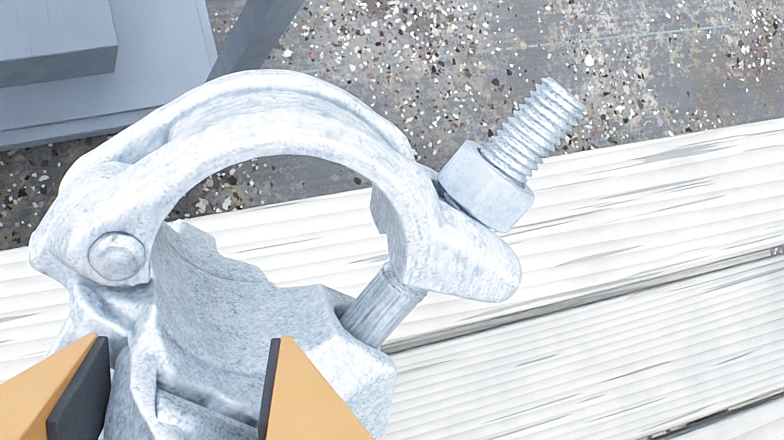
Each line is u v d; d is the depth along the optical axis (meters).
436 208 0.163
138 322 0.159
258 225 0.500
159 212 0.148
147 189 0.147
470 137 1.445
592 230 0.579
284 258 0.503
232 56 0.898
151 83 1.052
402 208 0.159
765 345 0.618
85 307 0.159
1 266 0.448
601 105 1.548
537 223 0.565
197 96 0.163
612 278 0.579
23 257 0.453
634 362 0.576
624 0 1.603
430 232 0.163
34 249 0.159
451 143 1.431
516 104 1.486
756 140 0.643
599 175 0.588
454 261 0.168
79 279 0.162
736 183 0.630
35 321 0.450
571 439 0.551
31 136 1.007
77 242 0.148
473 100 1.457
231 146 0.145
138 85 1.046
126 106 1.037
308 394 0.136
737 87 1.670
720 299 0.609
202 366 0.164
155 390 0.149
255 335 0.181
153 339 0.156
